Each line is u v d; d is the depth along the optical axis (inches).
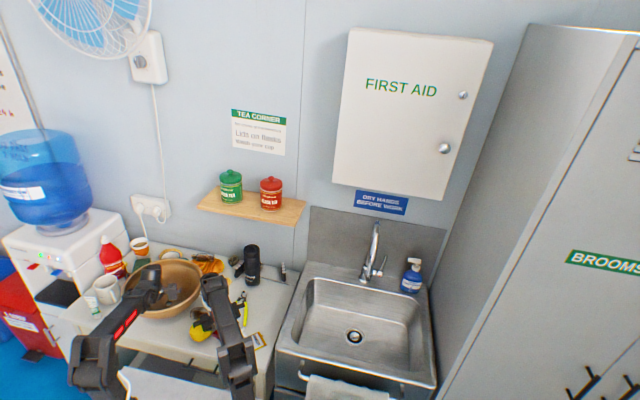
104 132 53.53
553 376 35.78
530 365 35.65
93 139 54.75
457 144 36.71
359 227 52.19
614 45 20.56
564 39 26.69
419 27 36.81
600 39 22.06
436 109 35.27
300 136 46.63
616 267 27.57
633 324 30.16
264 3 38.86
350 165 40.79
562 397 37.19
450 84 33.74
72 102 51.82
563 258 28.21
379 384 43.32
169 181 55.96
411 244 51.77
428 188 40.18
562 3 33.16
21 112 54.32
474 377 38.60
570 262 28.24
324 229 53.87
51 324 61.28
